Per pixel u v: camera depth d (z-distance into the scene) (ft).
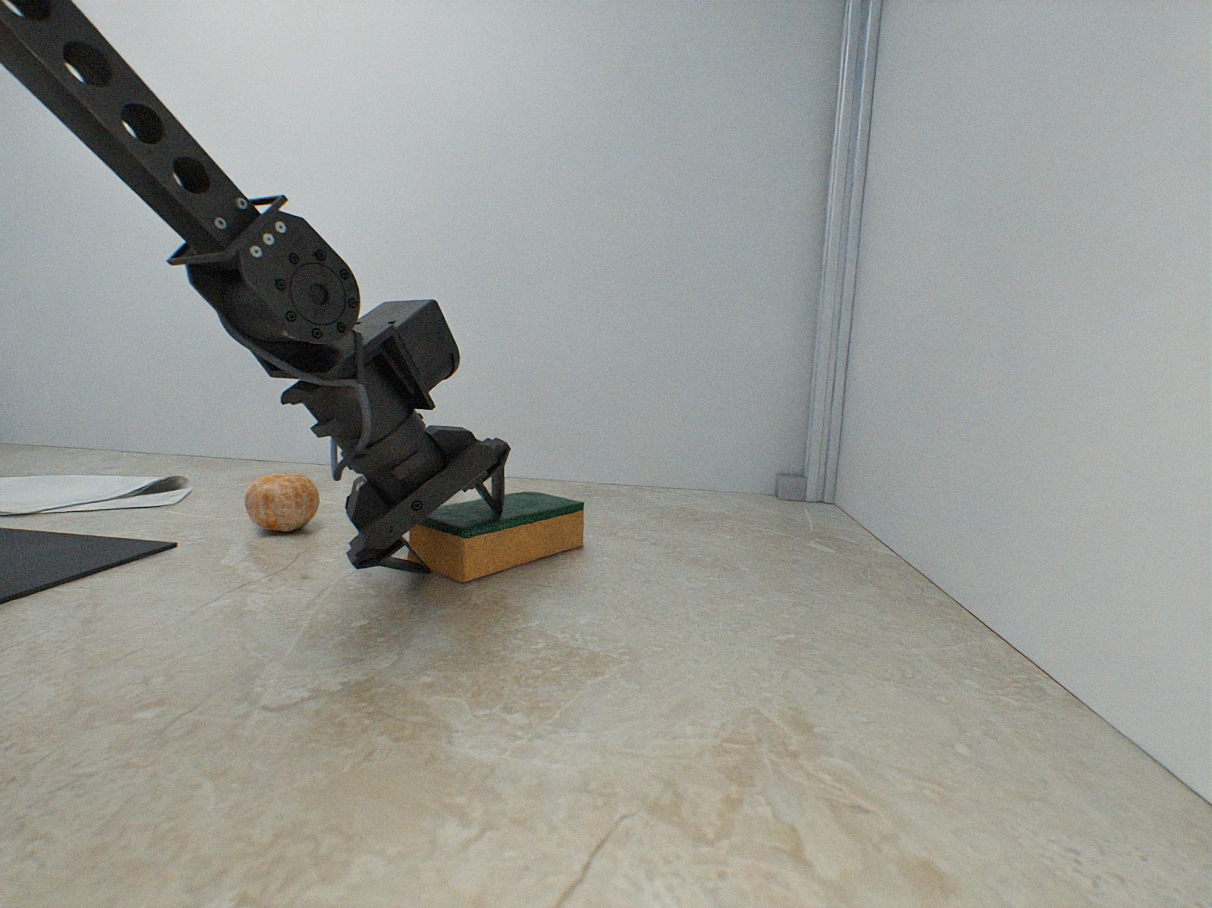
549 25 2.812
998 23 1.475
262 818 0.690
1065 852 0.689
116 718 0.872
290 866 0.625
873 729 0.924
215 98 3.117
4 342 3.514
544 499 1.847
